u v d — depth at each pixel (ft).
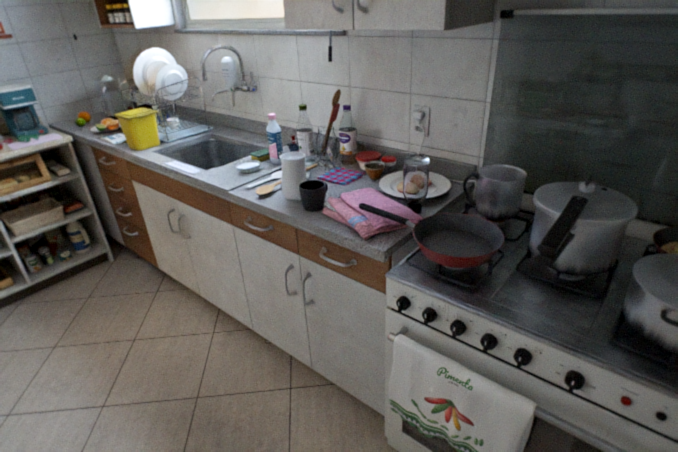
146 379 6.564
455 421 3.580
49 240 9.570
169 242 7.593
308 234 4.792
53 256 9.316
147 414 5.999
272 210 4.892
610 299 3.306
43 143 7.850
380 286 4.351
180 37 8.046
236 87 7.119
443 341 3.643
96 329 7.644
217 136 7.691
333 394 6.145
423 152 5.562
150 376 6.613
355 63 5.691
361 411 5.870
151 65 7.363
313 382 6.354
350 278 4.628
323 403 6.018
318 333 5.517
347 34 5.588
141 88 7.468
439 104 5.138
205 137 7.733
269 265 5.630
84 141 8.099
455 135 5.166
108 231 9.761
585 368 2.880
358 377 5.319
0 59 8.266
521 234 4.147
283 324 6.040
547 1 3.984
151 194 7.251
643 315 2.726
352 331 4.999
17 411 6.142
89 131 8.405
